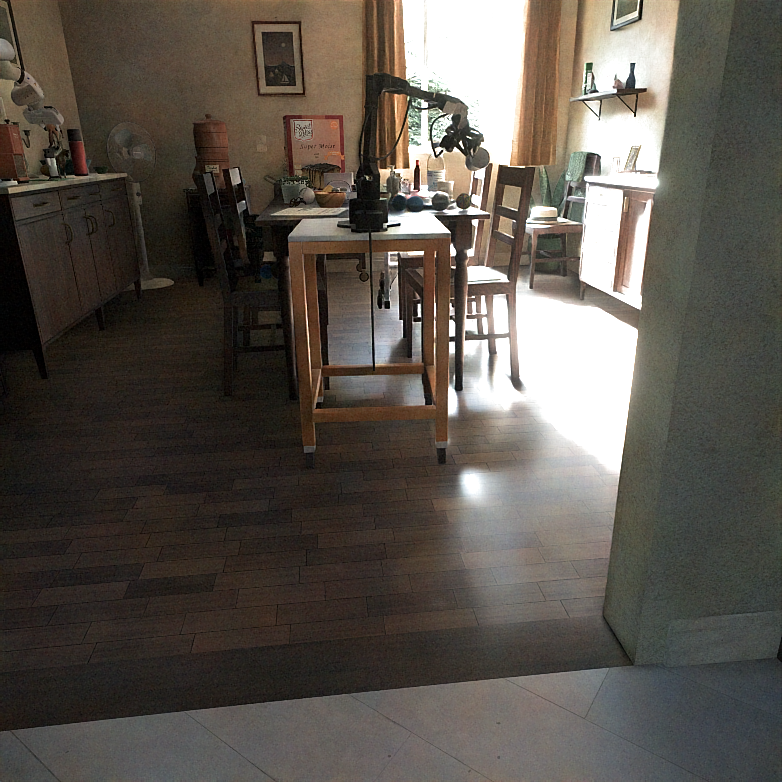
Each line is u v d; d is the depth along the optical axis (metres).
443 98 2.068
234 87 4.919
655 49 3.897
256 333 3.697
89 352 3.404
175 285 5.058
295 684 1.271
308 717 1.197
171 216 5.195
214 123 4.597
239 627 1.425
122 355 3.343
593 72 4.764
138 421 2.522
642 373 1.198
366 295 4.594
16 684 1.288
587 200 4.098
